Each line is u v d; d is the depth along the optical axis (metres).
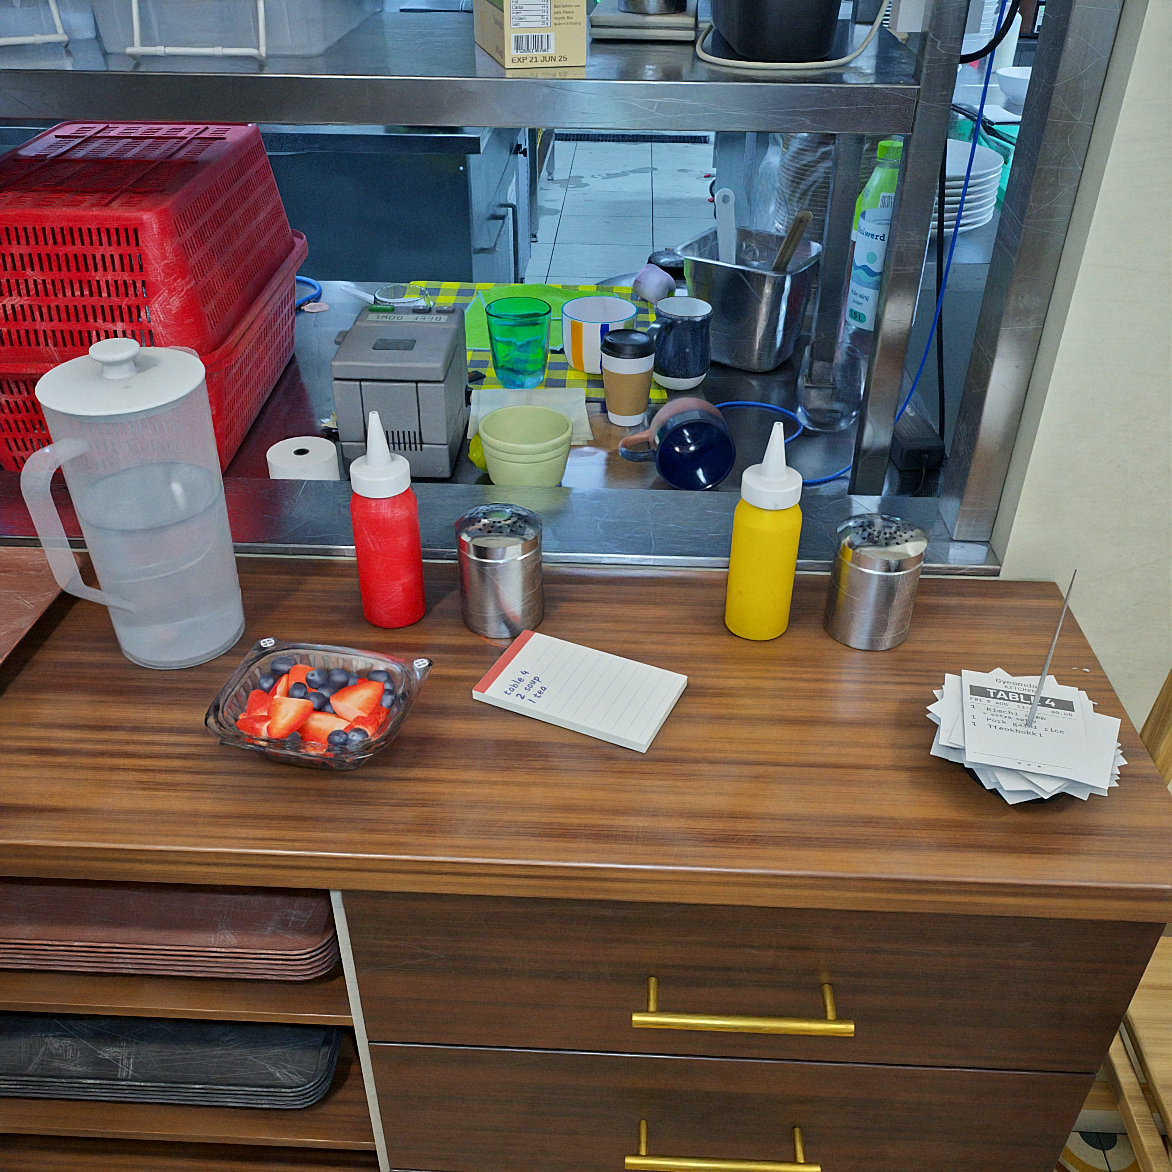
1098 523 0.947
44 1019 1.031
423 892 0.728
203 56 0.999
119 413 0.736
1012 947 0.752
